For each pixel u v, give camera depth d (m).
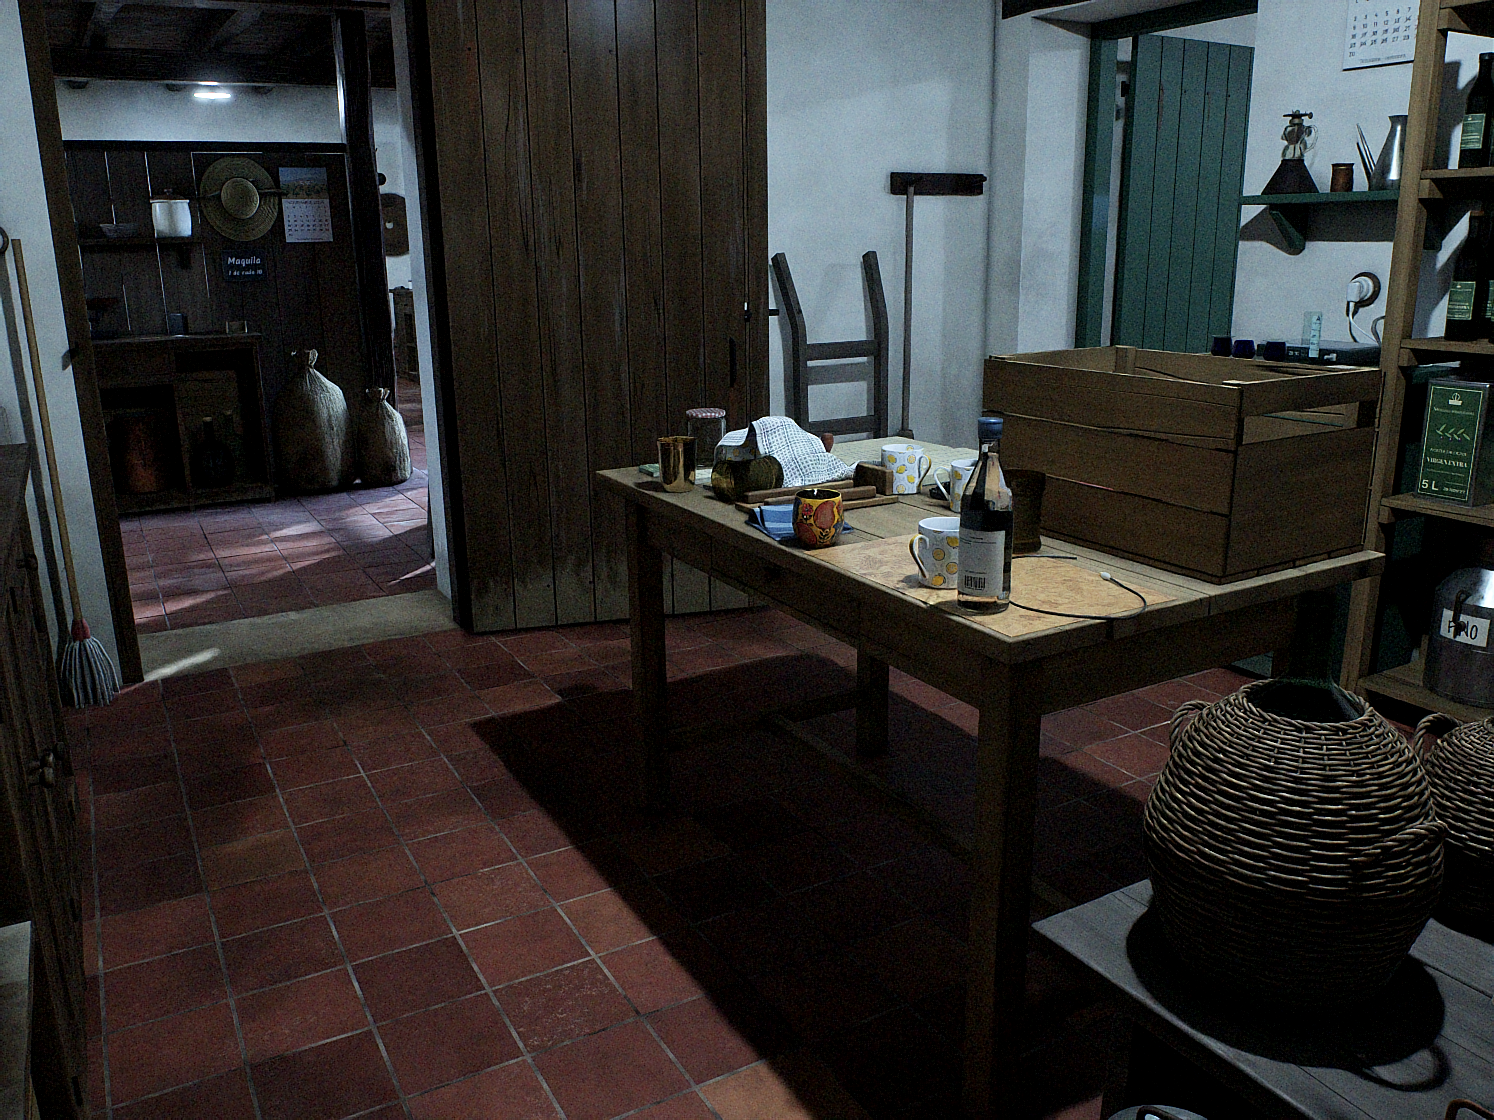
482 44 3.424
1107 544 1.789
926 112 4.430
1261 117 3.557
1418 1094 1.180
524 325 3.658
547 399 3.733
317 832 2.589
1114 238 5.038
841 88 4.228
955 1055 1.848
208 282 6.041
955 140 4.523
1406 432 3.111
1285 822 1.230
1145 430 1.694
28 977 1.341
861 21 4.207
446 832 2.582
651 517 2.442
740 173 3.704
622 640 3.813
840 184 4.314
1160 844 1.344
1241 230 3.678
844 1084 1.788
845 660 3.600
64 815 2.289
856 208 4.371
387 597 4.320
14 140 3.050
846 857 2.452
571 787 2.789
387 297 6.424
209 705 3.320
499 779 2.836
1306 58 3.399
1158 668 1.660
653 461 3.870
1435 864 1.251
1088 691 1.598
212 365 6.096
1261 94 3.545
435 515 4.294
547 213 3.590
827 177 4.281
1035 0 4.284
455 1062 1.849
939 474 2.325
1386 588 3.228
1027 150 4.450
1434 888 1.252
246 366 6.079
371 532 5.308
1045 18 4.354
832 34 4.161
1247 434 1.922
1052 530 1.893
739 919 2.234
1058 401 1.834
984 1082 1.662
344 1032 1.923
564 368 3.722
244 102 10.934
